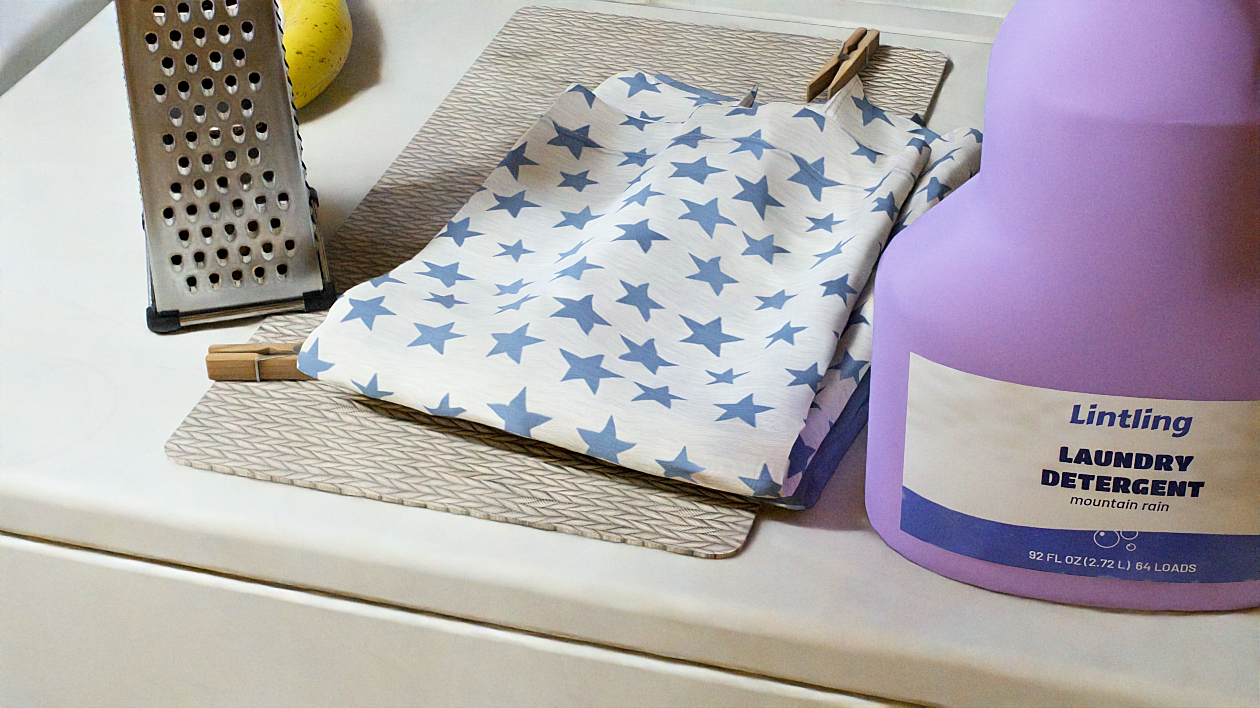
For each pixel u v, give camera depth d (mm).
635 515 819
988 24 1167
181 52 879
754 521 820
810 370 848
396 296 885
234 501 837
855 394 860
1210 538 748
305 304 937
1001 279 717
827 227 953
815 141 991
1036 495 750
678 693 804
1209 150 669
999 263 718
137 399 895
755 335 884
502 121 1082
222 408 883
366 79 1129
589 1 1202
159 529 839
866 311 890
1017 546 763
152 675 885
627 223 923
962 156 985
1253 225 686
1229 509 742
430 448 857
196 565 844
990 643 761
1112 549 755
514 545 811
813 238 946
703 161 972
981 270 722
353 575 821
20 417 886
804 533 813
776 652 779
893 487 783
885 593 784
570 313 860
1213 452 729
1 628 897
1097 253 695
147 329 938
